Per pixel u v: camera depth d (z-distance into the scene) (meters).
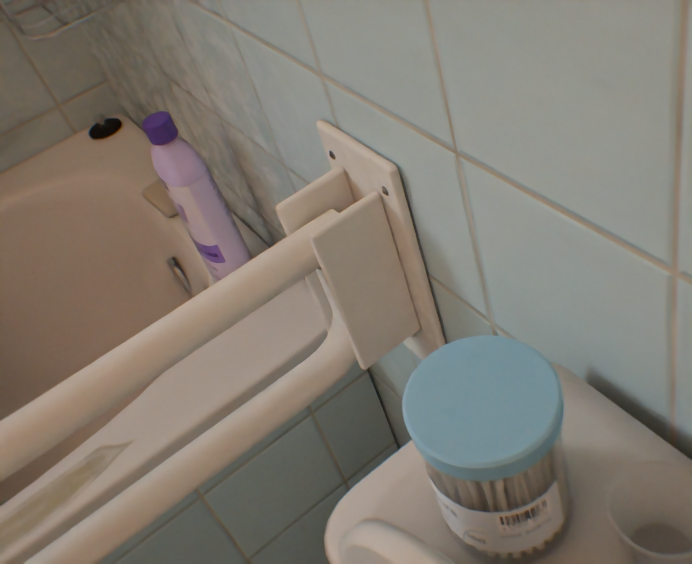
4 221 1.255
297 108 0.636
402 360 0.804
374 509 0.422
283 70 0.614
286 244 0.569
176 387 0.867
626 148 0.331
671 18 0.275
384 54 0.460
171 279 1.247
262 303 0.564
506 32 0.353
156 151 0.841
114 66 1.203
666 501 0.388
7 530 0.787
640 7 0.283
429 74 0.430
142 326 1.401
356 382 0.943
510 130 0.395
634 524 0.383
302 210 0.590
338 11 0.478
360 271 0.587
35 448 0.510
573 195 0.381
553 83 0.346
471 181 0.459
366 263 0.587
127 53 1.068
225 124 0.855
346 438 0.982
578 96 0.337
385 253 0.594
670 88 0.292
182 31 0.787
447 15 0.384
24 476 1.397
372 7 0.441
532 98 0.364
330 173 0.594
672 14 0.273
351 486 1.035
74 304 1.370
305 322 0.889
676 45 0.279
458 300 0.582
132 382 0.529
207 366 0.878
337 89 0.546
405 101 0.471
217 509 0.904
